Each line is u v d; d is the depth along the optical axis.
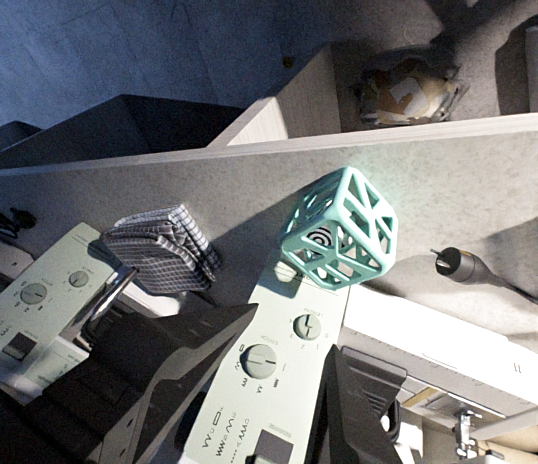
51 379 0.492
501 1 0.715
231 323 0.118
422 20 0.790
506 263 0.331
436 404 0.411
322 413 0.113
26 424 0.065
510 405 0.351
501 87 0.819
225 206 0.441
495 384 0.339
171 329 0.099
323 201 0.296
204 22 0.998
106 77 1.295
